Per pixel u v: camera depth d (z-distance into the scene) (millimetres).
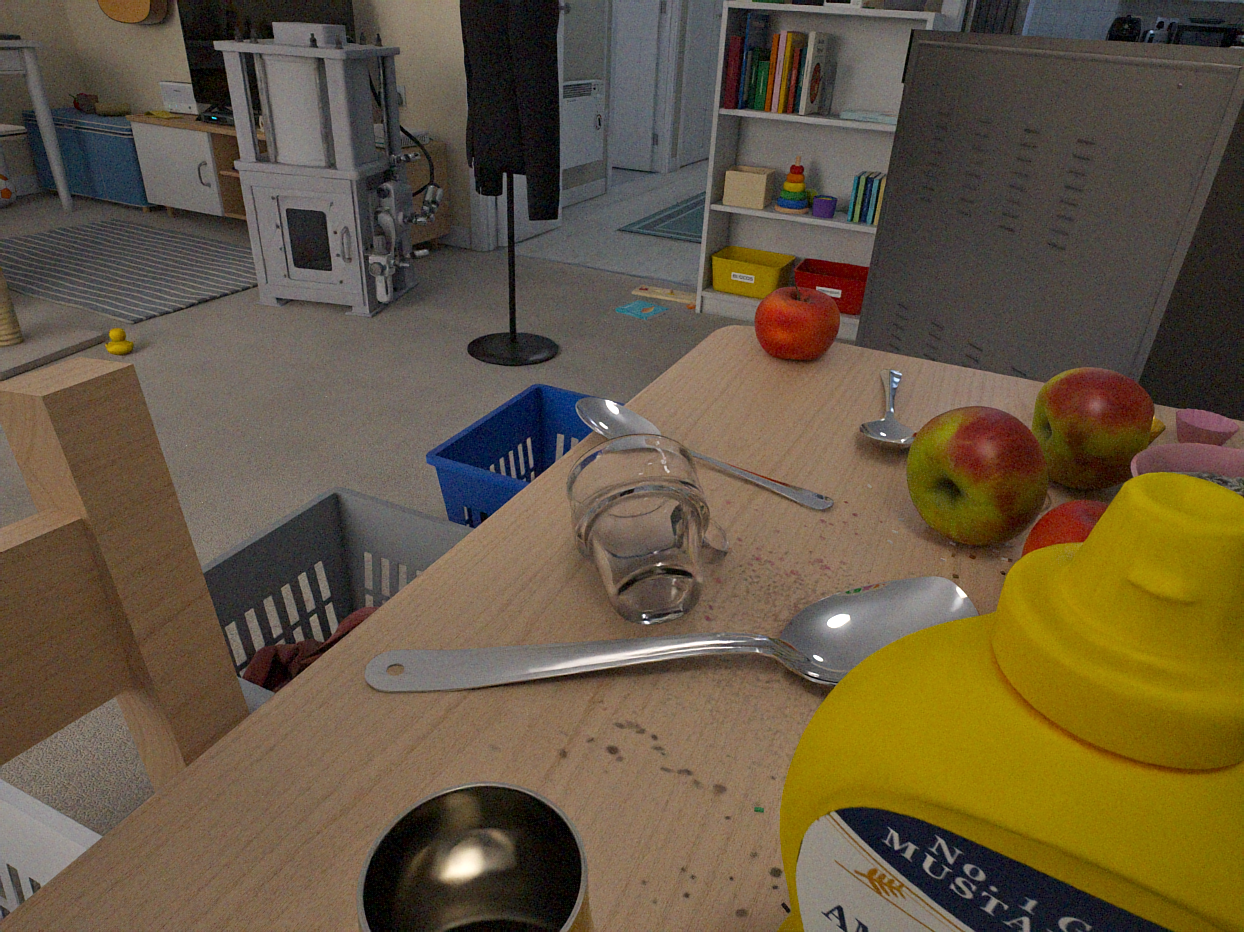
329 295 2945
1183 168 1202
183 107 3915
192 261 3411
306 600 1561
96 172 4104
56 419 264
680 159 6168
